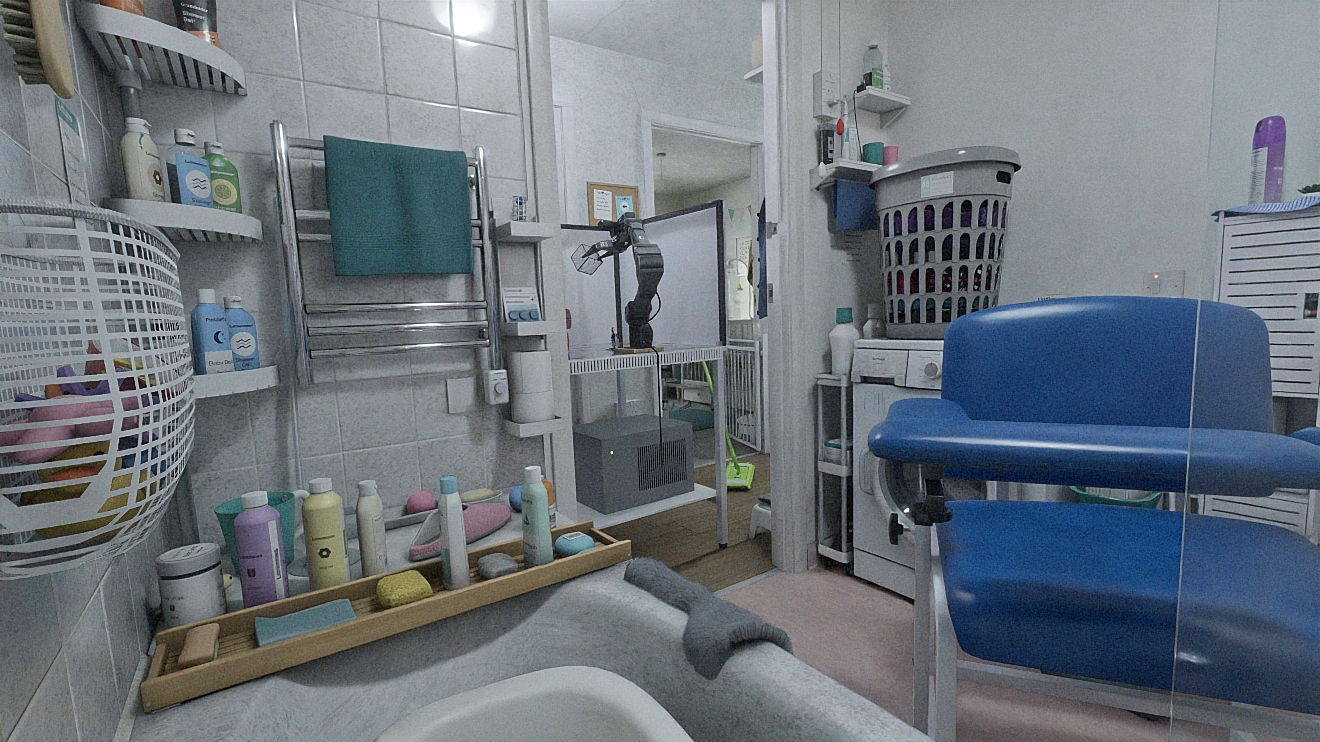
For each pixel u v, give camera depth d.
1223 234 1.372
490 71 1.406
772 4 1.952
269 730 0.705
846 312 2.042
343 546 0.978
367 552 1.009
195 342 1.028
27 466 0.334
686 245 2.472
